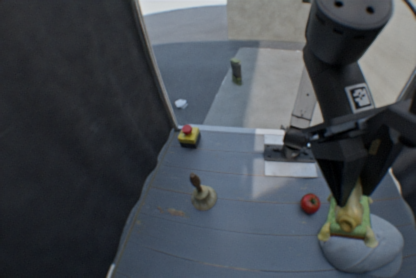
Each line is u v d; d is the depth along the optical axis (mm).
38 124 180
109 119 343
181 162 559
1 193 109
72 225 220
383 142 129
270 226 383
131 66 404
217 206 436
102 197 318
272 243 349
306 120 418
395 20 1399
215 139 636
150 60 466
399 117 81
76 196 246
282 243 346
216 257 330
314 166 503
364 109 129
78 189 254
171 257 327
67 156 236
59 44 200
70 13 203
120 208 375
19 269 101
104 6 278
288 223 384
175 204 441
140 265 304
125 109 396
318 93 166
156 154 570
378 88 1852
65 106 225
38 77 170
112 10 301
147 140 514
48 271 144
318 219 380
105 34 304
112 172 347
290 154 502
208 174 519
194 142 578
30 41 147
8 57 121
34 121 173
